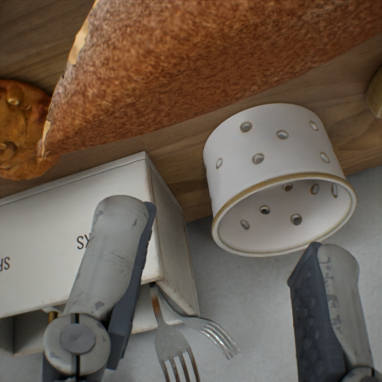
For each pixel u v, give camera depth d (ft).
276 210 1.524
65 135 0.861
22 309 1.253
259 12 0.717
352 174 1.711
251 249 1.448
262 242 1.468
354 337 0.328
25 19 0.988
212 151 1.350
